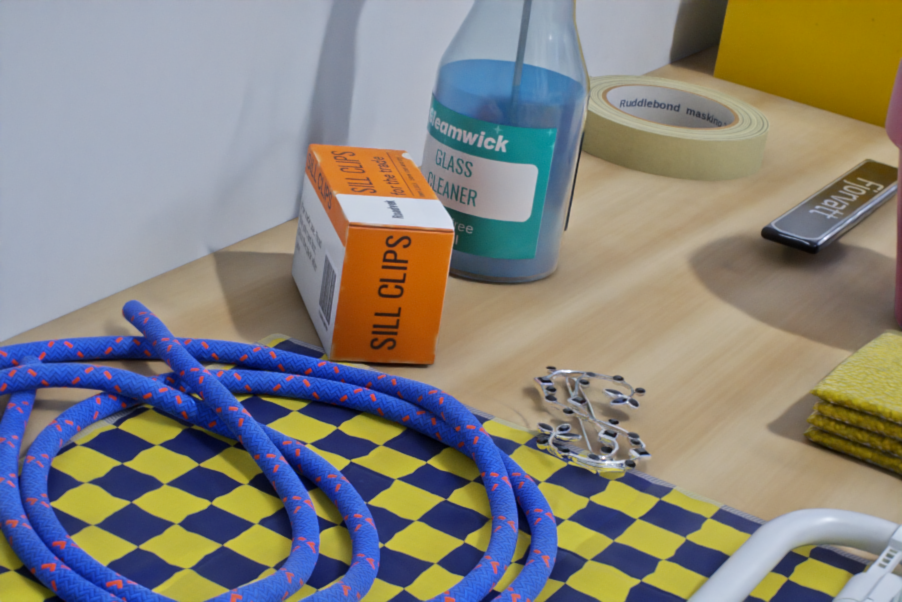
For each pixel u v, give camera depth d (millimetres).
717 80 1234
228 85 813
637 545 651
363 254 734
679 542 657
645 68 1225
